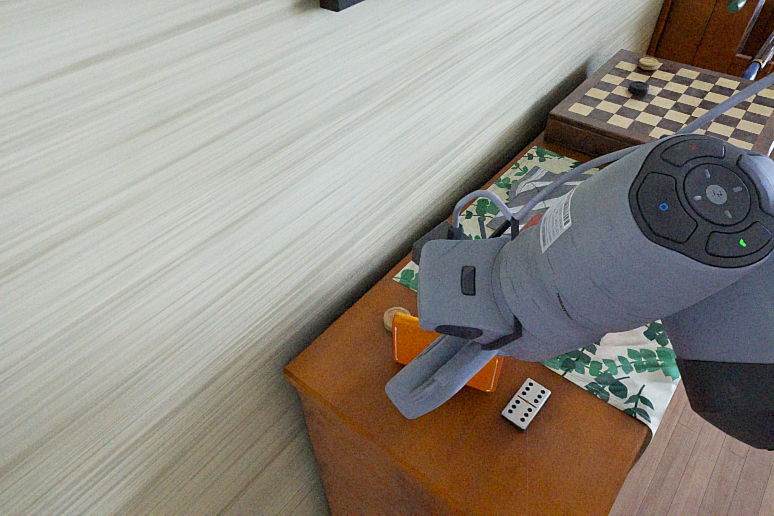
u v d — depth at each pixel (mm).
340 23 439
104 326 384
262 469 672
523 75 781
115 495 473
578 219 269
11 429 361
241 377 547
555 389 535
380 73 510
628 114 822
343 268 614
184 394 487
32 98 284
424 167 663
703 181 241
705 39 1237
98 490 453
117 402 426
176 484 539
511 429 505
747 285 286
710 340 298
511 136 849
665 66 937
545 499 458
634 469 1531
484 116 737
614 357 560
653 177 240
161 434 486
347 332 593
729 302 290
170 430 494
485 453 489
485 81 693
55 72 287
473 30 612
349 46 459
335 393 538
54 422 386
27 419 367
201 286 444
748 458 1548
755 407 278
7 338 331
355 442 579
